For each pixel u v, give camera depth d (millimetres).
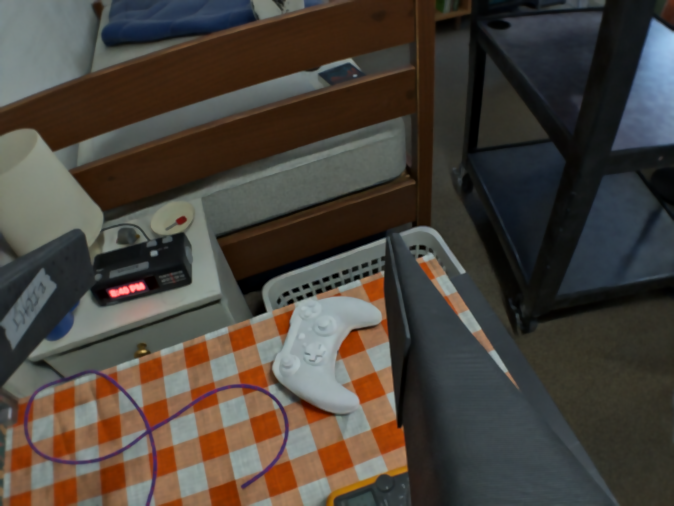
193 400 581
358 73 1303
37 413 592
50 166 737
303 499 487
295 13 842
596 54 691
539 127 1950
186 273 842
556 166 1497
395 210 1313
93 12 2239
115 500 506
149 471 526
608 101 710
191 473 519
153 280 835
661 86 945
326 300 601
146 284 837
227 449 534
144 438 554
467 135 1507
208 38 823
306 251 1318
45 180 727
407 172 1320
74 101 818
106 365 909
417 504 73
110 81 816
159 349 925
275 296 1282
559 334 1317
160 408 579
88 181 945
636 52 643
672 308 1307
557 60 1053
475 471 58
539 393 529
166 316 843
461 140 1953
